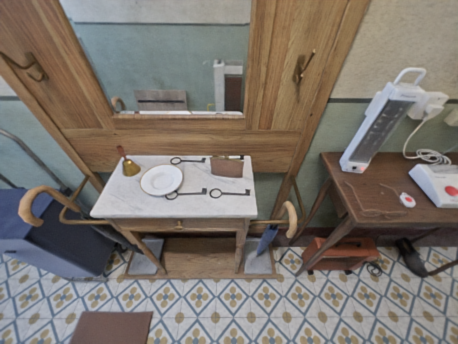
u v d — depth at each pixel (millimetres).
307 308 1072
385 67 553
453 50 522
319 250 907
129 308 1065
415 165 721
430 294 1125
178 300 1093
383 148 782
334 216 1198
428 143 764
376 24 478
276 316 1047
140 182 622
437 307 1081
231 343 968
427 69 557
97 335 981
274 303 1087
